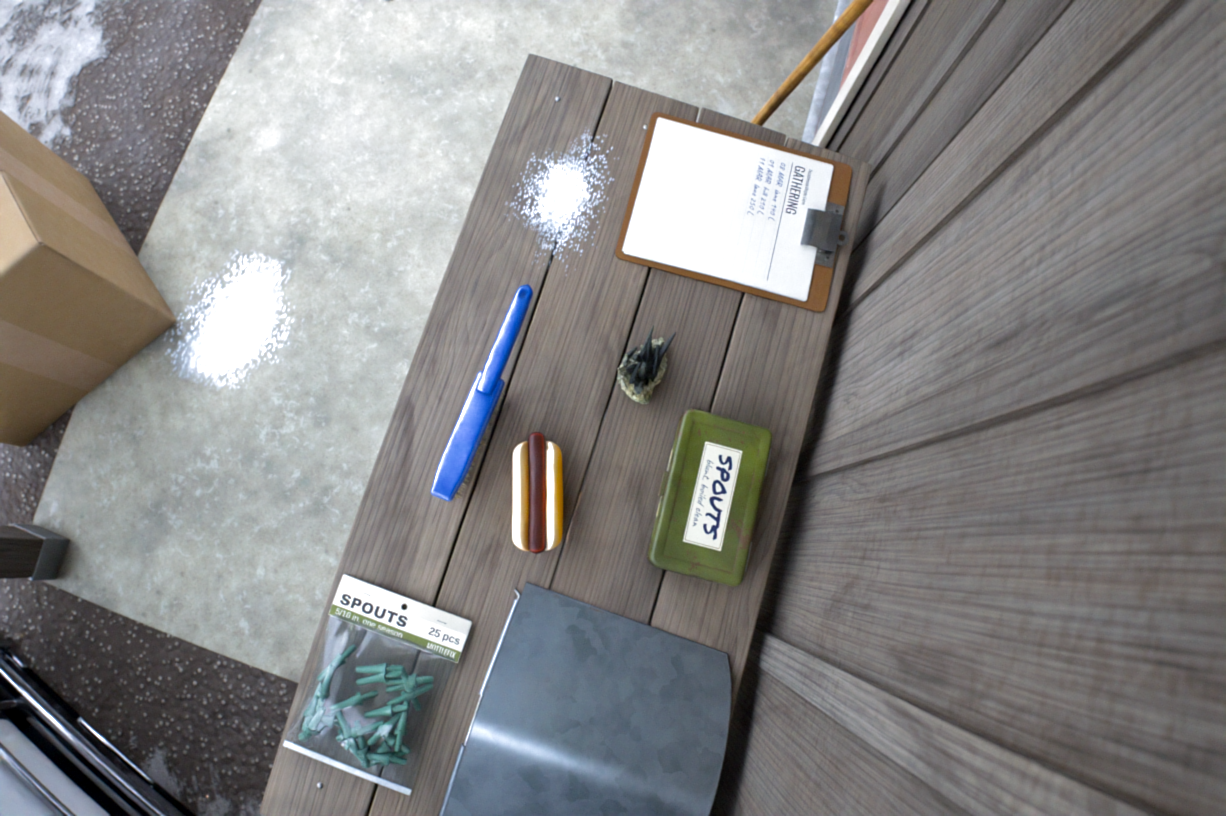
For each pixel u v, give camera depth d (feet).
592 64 6.353
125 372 5.598
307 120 6.078
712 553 2.895
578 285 3.249
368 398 5.707
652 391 3.157
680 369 3.216
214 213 5.878
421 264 5.926
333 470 5.592
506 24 6.366
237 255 5.830
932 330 2.336
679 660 2.969
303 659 5.333
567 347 3.197
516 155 3.336
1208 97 1.223
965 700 1.498
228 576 5.395
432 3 6.357
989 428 1.767
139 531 5.397
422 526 3.020
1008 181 2.060
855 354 3.140
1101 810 0.987
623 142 3.385
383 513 3.018
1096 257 1.493
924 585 1.859
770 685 2.905
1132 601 1.103
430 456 3.072
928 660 1.714
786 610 3.007
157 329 5.563
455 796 2.770
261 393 5.653
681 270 3.285
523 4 6.415
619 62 6.375
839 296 3.331
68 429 5.484
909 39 3.832
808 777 2.210
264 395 5.652
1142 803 0.941
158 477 5.479
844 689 2.102
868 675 2.024
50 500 5.378
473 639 2.957
